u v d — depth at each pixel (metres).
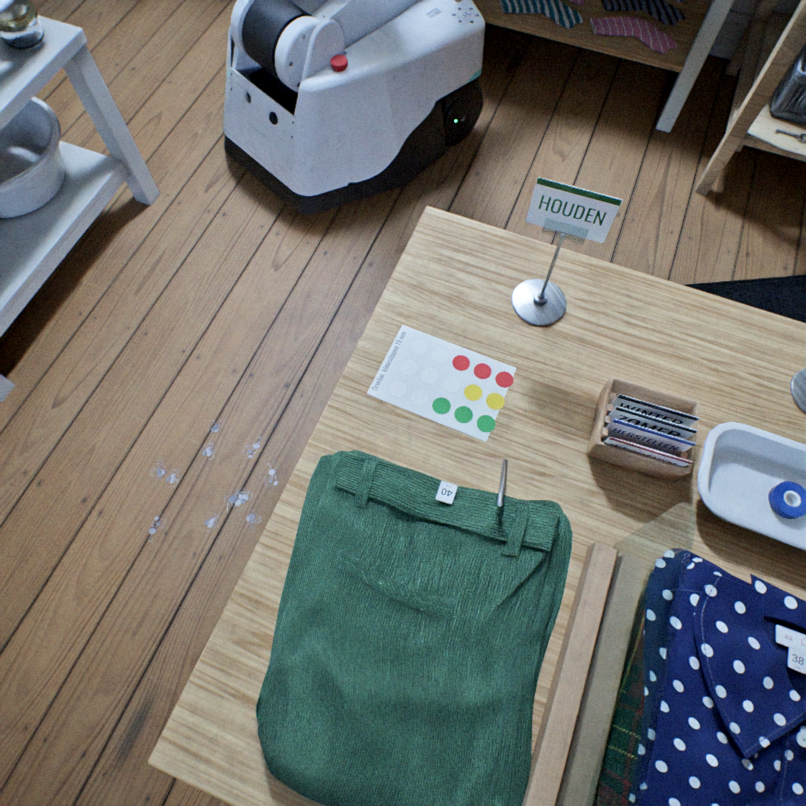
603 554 0.522
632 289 0.670
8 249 1.433
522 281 0.674
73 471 1.365
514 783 0.458
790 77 1.514
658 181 1.755
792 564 0.544
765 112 1.596
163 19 2.048
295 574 0.526
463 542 0.527
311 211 1.607
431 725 0.467
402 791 0.446
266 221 1.678
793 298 1.568
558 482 0.574
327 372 1.478
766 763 0.432
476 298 0.663
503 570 0.517
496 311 0.656
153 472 1.365
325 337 1.521
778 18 1.764
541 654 0.507
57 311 1.546
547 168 1.773
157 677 1.187
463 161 1.782
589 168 1.775
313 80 1.370
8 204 1.417
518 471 0.579
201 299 1.566
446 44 1.449
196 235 1.655
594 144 1.816
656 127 1.841
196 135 1.817
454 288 0.669
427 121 1.581
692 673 0.454
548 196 0.529
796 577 0.539
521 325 0.649
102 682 1.182
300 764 0.446
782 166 1.785
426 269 0.679
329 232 1.664
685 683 0.453
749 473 0.577
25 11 1.194
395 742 0.457
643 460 0.554
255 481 1.359
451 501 0.540
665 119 1.808
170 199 1.709
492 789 0.452
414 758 0.455
